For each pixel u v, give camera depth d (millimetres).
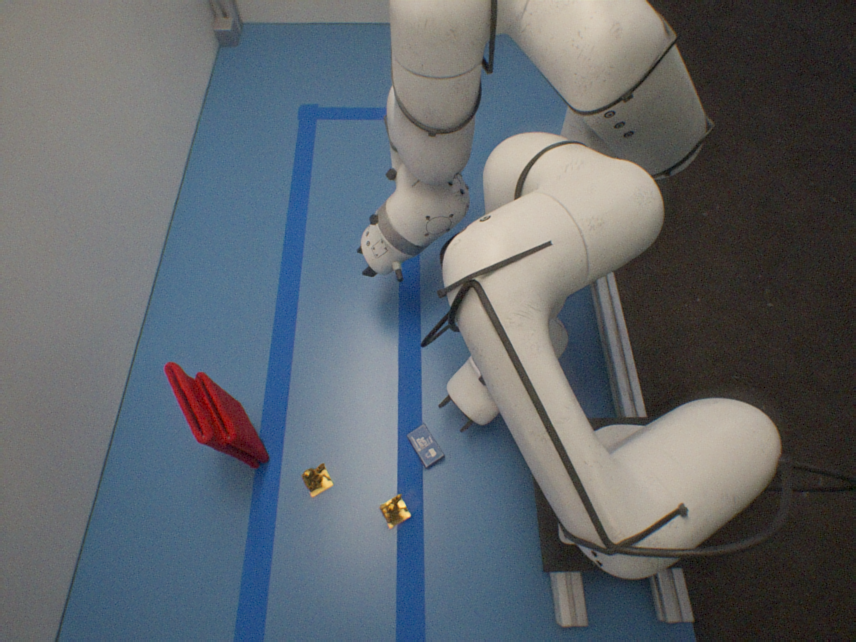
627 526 297
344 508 599
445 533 588
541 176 357
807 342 1547
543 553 548
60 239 548
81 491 575
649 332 1551
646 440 345
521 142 386
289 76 960
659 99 369
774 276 1660
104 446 618
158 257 753
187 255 763
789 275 1663
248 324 711
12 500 478
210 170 844
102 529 582
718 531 1286
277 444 632
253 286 740
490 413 582
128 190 678
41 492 514
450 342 705
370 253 611
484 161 868
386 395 666
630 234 324
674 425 347
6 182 477
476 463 627
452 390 594
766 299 1617
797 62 2190
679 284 1636
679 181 1848
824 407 1450
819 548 1273
